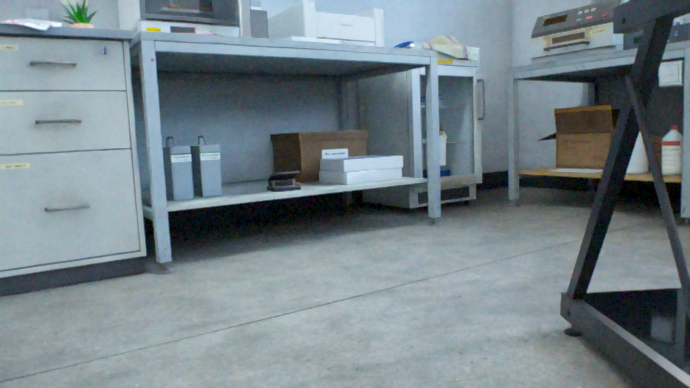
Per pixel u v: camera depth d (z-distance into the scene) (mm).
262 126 2561
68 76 1444
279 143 2428
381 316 1153
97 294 1406
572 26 2429
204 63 2055
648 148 681
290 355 966
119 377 896
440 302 1230
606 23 2286
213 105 2416
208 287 1436
